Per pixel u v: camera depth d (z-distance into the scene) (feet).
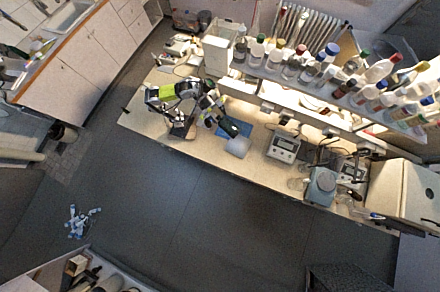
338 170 2.921
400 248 4.534
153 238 5.006
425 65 1.316
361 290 3.209
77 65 4.858
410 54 3.649
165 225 5.135
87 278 4.320
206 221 5.178
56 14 4.493
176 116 2.704
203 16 6.708
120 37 6.013
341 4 4.648
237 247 4.931
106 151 5.909
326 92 1.896
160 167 5.722
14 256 4.698
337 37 5.781
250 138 3.260
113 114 6.392
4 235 4.744
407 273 4.068
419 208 2.013
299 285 4.541
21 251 4.747
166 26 7.973
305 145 3.155
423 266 3.807
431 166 4.537
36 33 4.267
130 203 5.339
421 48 4.359
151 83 3.690
